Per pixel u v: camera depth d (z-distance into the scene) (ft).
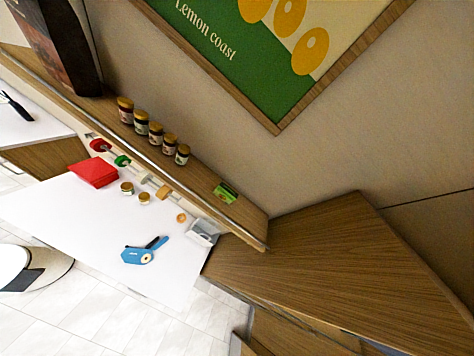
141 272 2.120
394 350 0.552
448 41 0.527
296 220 1.509
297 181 1.340
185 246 2.768
